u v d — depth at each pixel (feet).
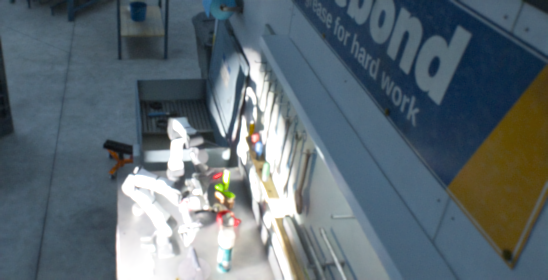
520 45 3.294
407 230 4.354
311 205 6.703
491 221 3.586
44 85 18.629
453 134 3.936
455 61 3.893
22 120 16.692
